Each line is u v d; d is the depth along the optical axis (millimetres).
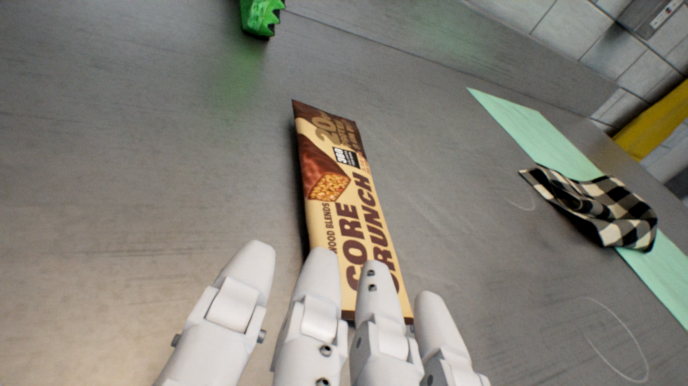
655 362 299
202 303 76
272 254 106
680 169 2109
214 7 386
